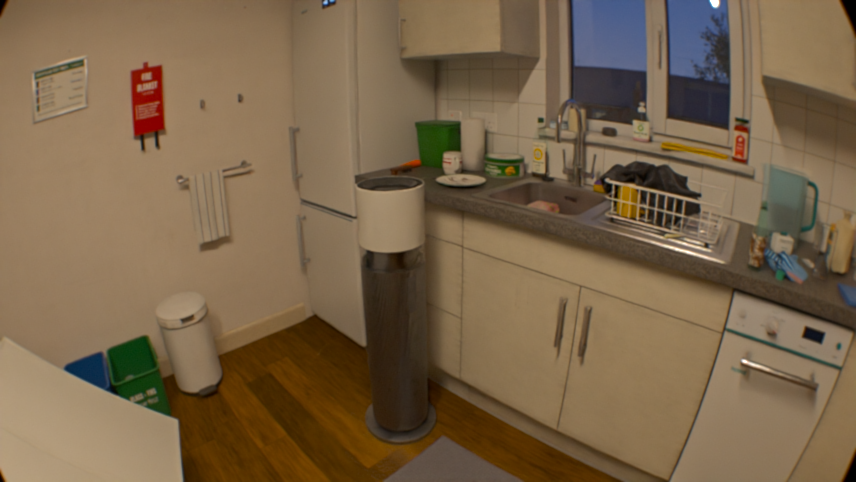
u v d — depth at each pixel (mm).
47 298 1412
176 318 1723
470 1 1597
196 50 1782
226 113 1998
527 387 1550
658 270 1090
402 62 2049
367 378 2084
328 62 1926
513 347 1560
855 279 741
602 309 1255
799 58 760
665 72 1466
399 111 2108
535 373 1508
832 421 670
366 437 1698
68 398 907
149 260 1839
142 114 1626
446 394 1963
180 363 1790
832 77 683
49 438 717
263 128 2176
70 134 1389
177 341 1754
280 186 2334
